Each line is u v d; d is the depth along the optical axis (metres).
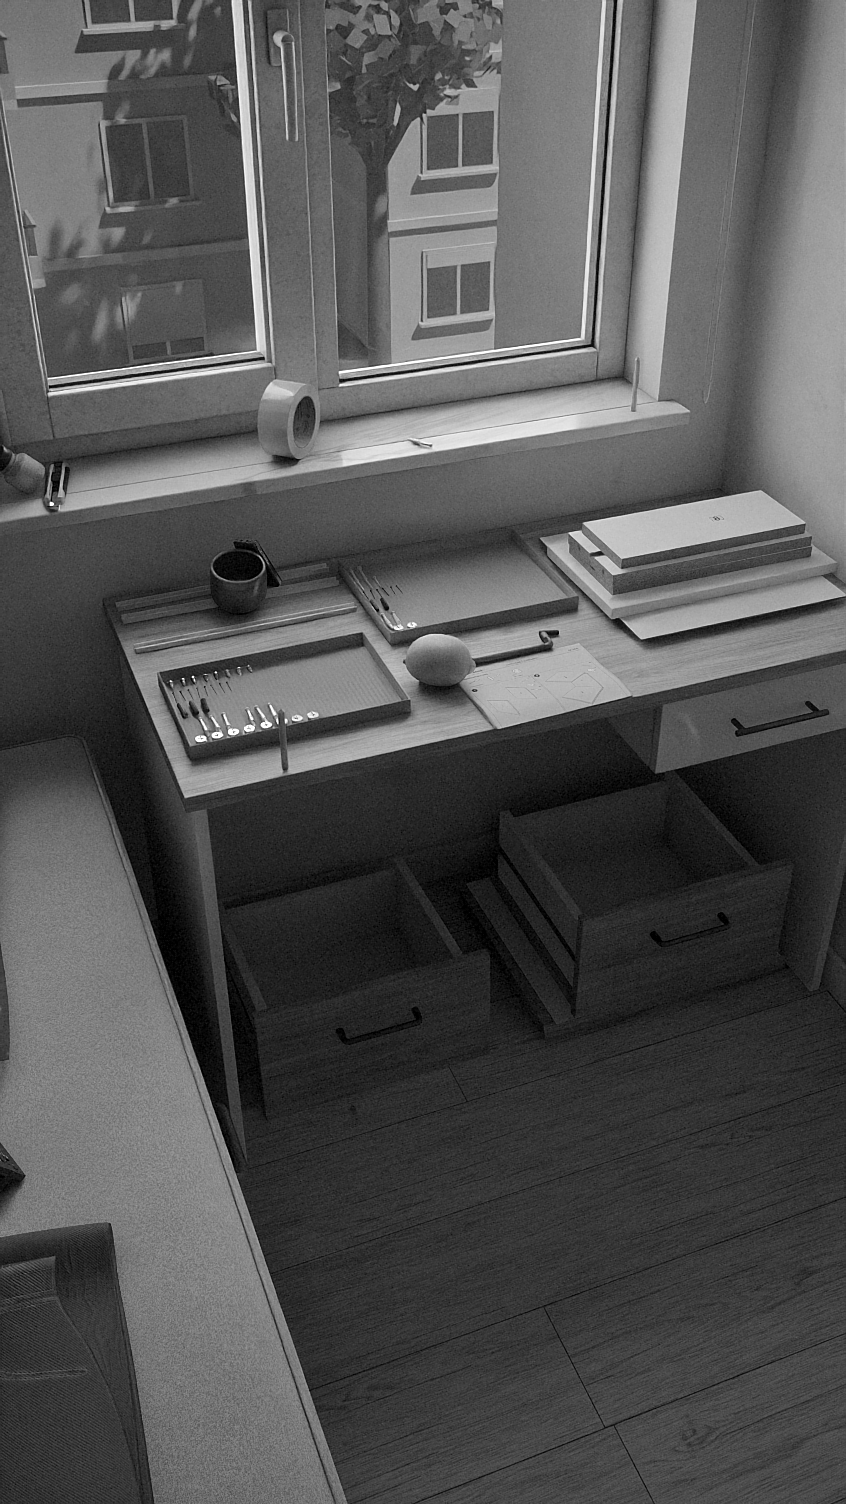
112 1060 1.672
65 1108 1.611
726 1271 2.066
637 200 2.301
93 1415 1.285
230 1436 1.299
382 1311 2.015
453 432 2.272
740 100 2.142
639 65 2.180
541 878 2.445
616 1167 2.219
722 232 2.253
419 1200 2.169
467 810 2.731
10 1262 1.400
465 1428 1.874
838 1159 2.230
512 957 2.538
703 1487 1.809
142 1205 1.504
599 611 2.149
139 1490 1.228
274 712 1.906
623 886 2.632
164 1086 1.641
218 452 2.209
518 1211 2.152
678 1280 2.054
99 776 2.169
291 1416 1.317
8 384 2.070
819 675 2.092
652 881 2.644
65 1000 1.752
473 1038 2.377
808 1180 2.198
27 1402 1.291
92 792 2.113
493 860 2.814
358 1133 2.275
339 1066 2.294
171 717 1.915
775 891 2.398
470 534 2.362
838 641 2.074
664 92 2.164
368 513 2.295
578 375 2.437
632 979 2.385
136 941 1.843
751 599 2.148
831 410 2.186
